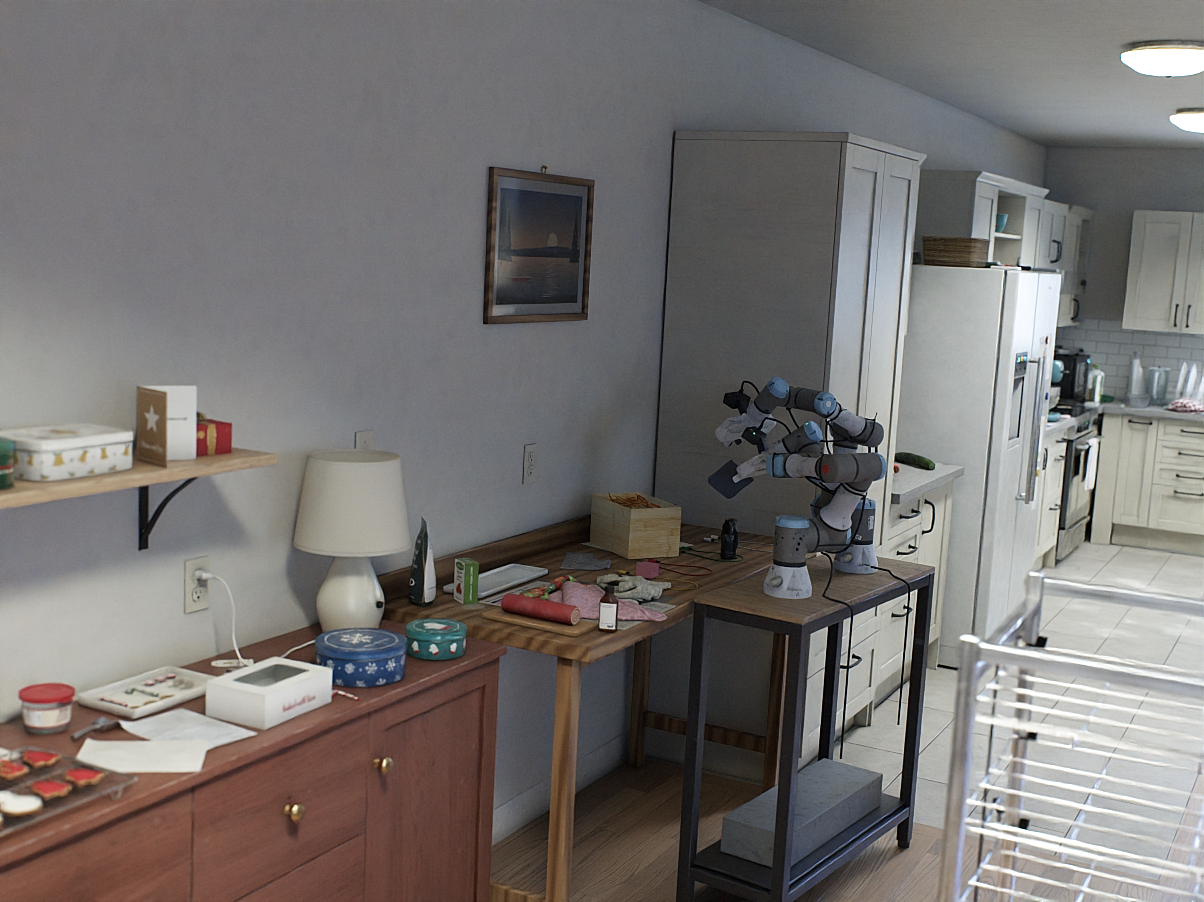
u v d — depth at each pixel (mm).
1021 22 4942
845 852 4004
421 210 3594
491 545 4017
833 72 6058
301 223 3203
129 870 2325
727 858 3893
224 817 2513
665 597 3802
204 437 2773
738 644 4862
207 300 2974
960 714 2054
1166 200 9570
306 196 3208
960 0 4587
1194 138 8810
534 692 4388
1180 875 1972
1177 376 9647
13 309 2553
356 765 2840
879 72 6463
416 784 3052
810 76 5830
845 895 4046
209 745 2547
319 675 2777
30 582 2655
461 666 3119
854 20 5080
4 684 2629
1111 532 9874
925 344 6252
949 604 6321
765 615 3647
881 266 4957
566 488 4419
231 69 2959
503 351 4009
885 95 6698
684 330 4836
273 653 3122
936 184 7094
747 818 3916
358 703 2820
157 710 2708
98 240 2704
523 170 3993
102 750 2499
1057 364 8106
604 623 3427
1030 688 2509
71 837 2208
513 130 3925
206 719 2682
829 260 4572
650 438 4901
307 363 3276
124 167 2739
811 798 4084
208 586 3065
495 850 4224
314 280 3265
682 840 3856
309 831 2731
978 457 6194
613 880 4065
